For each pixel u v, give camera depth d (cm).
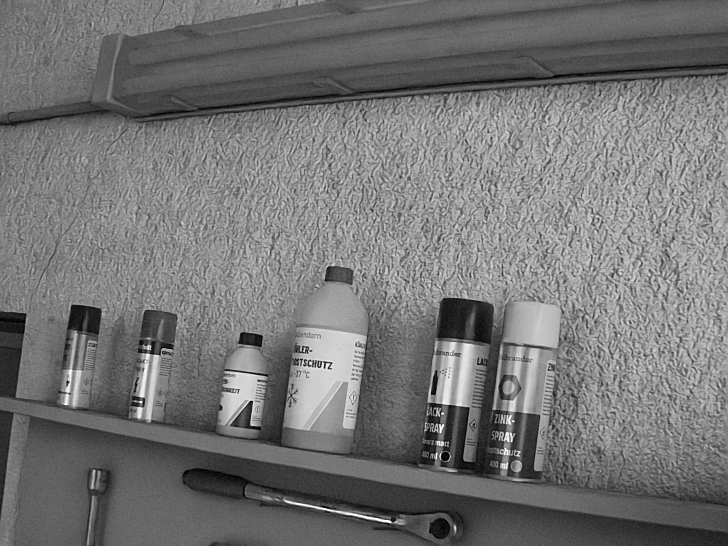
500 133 149.0
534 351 130.1
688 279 129.4
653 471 128.2
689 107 132.6
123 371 187.6
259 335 160.2
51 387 199.5
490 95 151.0
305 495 153.4
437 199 153.4
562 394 137.3
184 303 180.8
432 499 143.5
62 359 198.7
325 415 146.7
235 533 163.2
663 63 132.8
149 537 174.2
